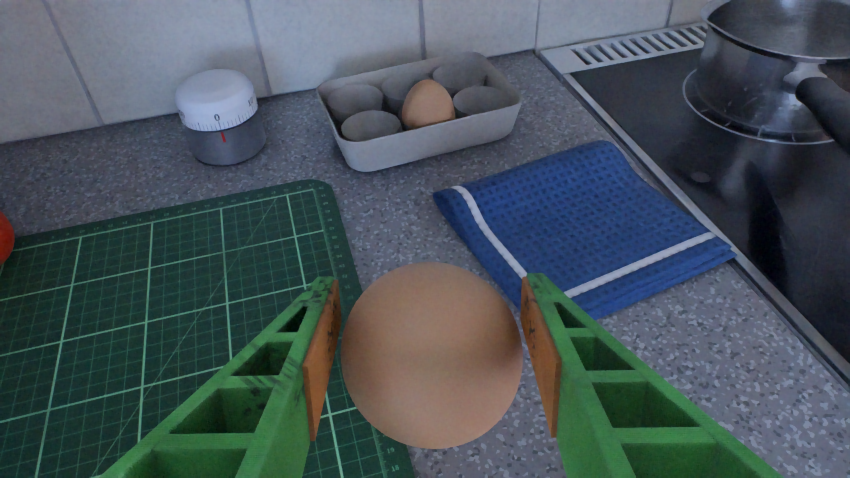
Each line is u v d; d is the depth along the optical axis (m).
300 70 0.587
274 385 0.102
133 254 0.438
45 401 0.352
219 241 0.444
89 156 0.537
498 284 0.404
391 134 0.514
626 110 0.545
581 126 0.534
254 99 0.507
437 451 0.322
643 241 0.419
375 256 0.430
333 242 0.437
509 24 0.614
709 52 0.520
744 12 0.561
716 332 0.368
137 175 0.513
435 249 0.432
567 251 0.416
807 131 0.497
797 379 0.343
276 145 0.536
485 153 0.512
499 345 0.129
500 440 0.325
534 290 0.136
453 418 0.128
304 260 0.425
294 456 0.101
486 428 0.140
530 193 0.453
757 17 0.566
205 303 0.401
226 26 0.542
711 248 0.412
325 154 0.522
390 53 0.600
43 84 0.533
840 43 0.543
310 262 0.424
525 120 0.545
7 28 0.498
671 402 0.095
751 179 0.467
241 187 0.495
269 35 0.557
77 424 0.340
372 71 0.549
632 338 0.368
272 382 0.102
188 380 0.358
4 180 0.517
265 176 0.504
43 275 0.427
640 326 0.374
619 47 0.632
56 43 0.515
